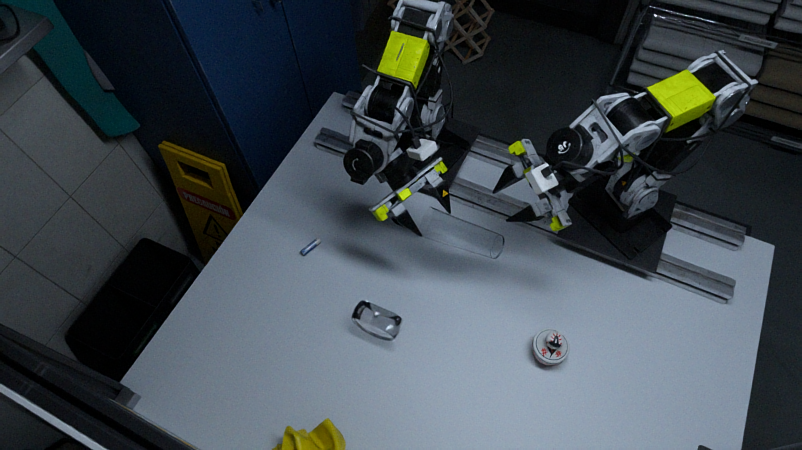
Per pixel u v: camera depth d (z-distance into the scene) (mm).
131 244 1728
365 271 1145
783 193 2074
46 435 1003
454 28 2470
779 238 1977
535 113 2321
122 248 1697
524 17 2635
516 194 1231
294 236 1195
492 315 1086
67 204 1445
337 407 1004
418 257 1158
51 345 1569
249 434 985
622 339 1052
